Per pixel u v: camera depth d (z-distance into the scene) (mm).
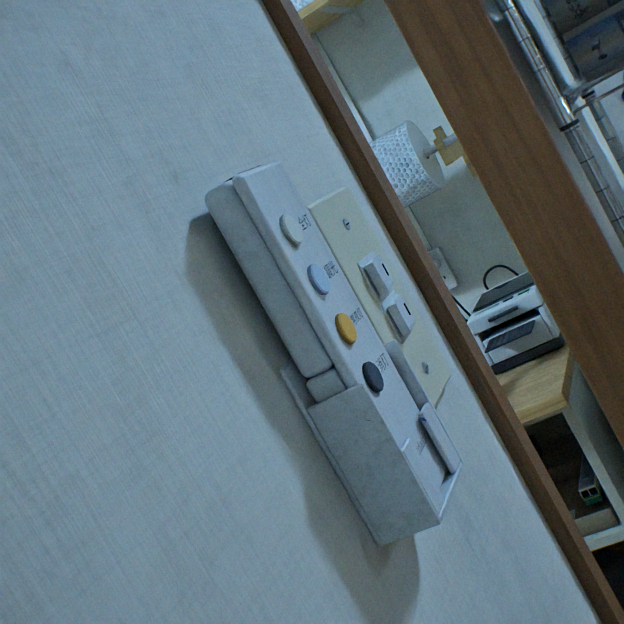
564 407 1492
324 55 2017
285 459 334
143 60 374
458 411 514
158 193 339
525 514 536
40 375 245
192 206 356
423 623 370
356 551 349
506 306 1686
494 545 472
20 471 225
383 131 2033
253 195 348
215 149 395
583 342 1397
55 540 225
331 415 355
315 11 1795
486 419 550
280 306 354
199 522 276
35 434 235
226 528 286
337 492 356
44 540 222
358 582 340
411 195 1826
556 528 563
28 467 228
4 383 233
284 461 332
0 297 245
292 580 304
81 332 267
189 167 368
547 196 1355
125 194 319
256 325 359
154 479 267
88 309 275
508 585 465
